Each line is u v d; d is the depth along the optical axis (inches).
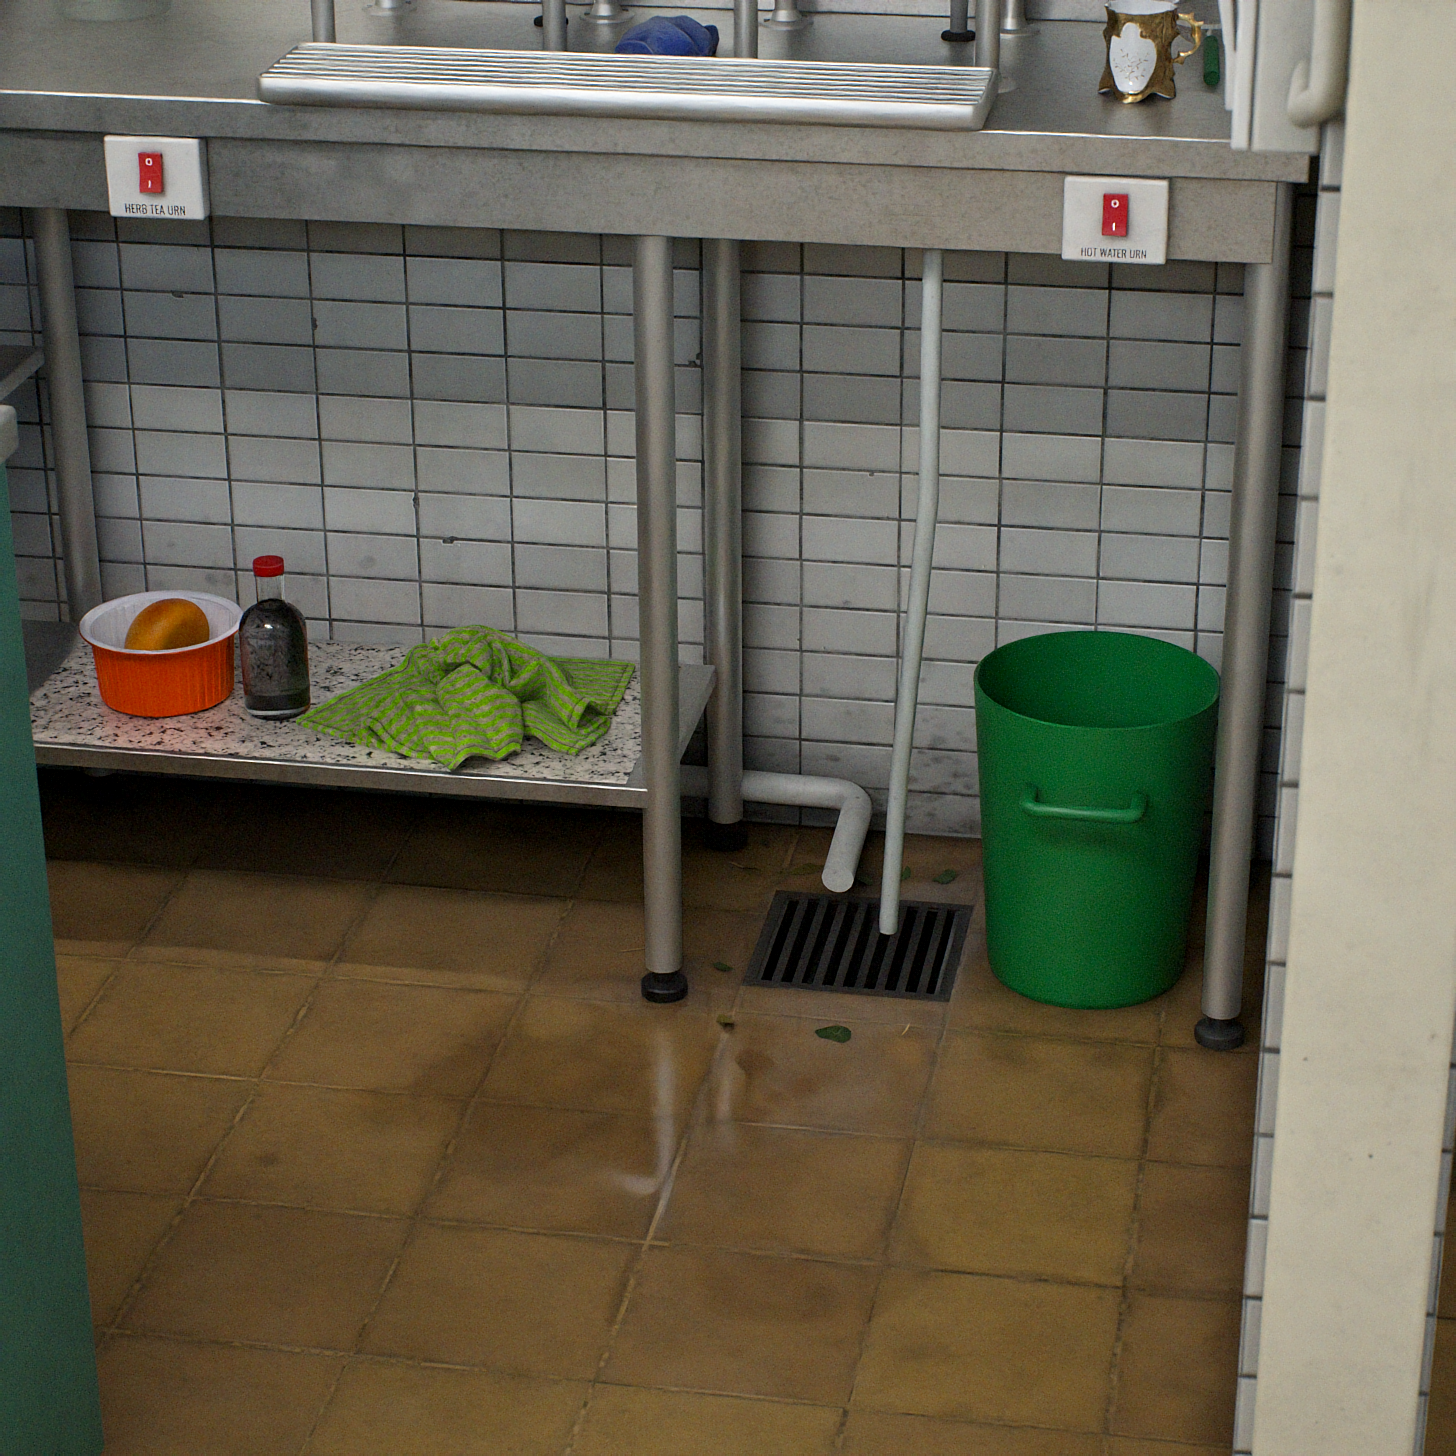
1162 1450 101.02
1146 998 125.82
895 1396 103.56
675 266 130.57
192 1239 111.73
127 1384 104.37
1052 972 124.97
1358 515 59.56
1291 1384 67.25
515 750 124.71
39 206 117.22
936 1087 120.36
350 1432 102.07
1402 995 63.27
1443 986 63.04
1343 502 59.51
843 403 131.64
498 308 132.60
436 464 135.83
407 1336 106.61
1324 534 59.83
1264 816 135.65
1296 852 62.53
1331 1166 65.05
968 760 136.99
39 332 136.59
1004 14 121.38
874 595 134.75
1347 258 57.71
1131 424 129.88
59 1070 89.31
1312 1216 65.58
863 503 133.21
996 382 130.16
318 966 128.83
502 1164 115.85
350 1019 125.09
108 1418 102.78
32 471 139.24
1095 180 109.20
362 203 115.04
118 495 138.98
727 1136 117.43
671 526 118.57
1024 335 129.19
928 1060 122.10
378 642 139.61
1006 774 122.50
